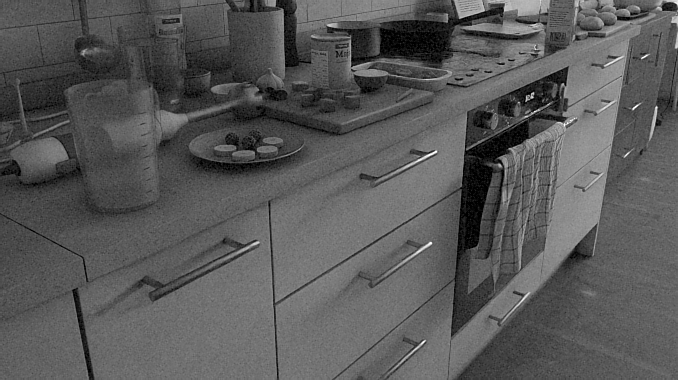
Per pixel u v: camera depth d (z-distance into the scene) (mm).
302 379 1071
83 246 667
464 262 1506
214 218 779
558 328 2065
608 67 2082
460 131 1328
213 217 777
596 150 2200
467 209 1449
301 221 968
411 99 1160
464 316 1586
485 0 2292
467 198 1435
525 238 1643
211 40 1479
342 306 1118
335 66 1141
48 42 1177
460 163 1364
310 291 1030
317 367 1100
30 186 825
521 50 1708
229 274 868
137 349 769
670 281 2336
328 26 1613
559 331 2050
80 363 707
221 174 862
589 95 1992
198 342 851
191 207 760
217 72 1481
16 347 641
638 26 2147
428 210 1296
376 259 1175
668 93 4775
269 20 1313
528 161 1489
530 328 2066
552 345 1981
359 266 1133
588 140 2094
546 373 1856
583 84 1913
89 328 707
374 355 1256
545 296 2245
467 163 1392
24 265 630
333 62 1138
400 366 1260
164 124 952
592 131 2107
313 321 1057
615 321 2100
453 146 1318
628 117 3097
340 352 1150
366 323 1201
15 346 640
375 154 1089
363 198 1091
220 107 1051
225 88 1257
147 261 750
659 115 4409
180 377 839
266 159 901
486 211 1466
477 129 1392
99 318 715
